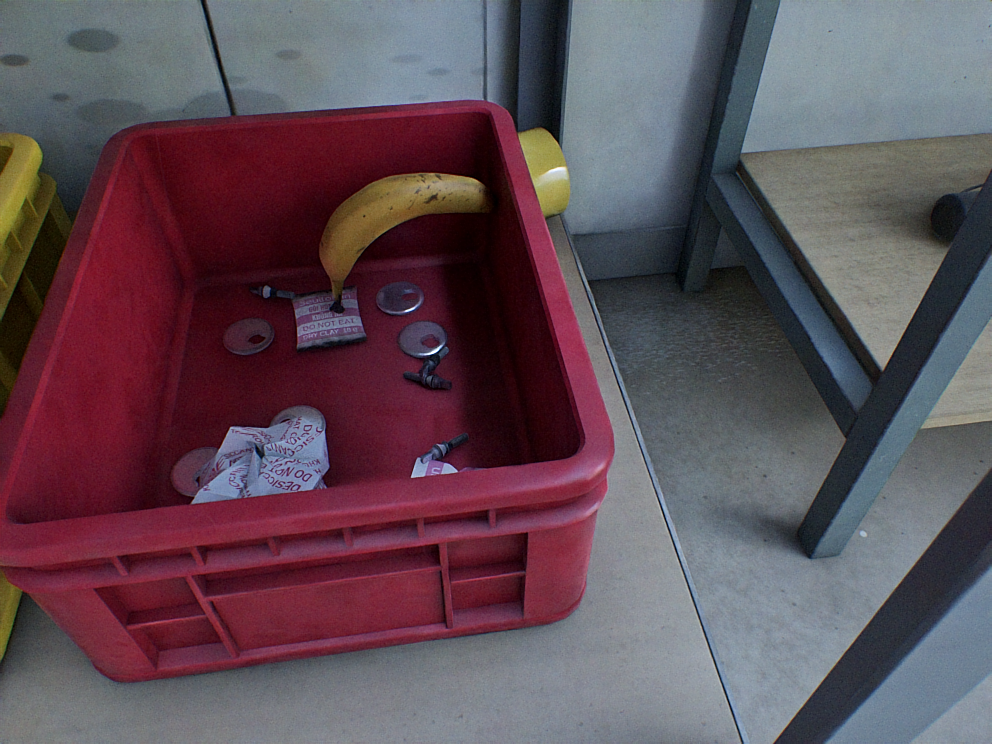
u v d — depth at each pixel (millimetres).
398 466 536
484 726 435
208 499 477
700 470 779
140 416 525
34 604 485
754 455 792
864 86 839
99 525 340
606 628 475
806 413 830
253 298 656
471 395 581
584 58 769
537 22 712
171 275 628
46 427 395
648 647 467
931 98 863
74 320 441
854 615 673
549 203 714
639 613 482
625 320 929
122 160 548
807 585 693
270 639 435
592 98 802
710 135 826
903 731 275
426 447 548
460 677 454
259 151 593
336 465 537
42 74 704
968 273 469
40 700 445
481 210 590
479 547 408
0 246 489
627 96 806
